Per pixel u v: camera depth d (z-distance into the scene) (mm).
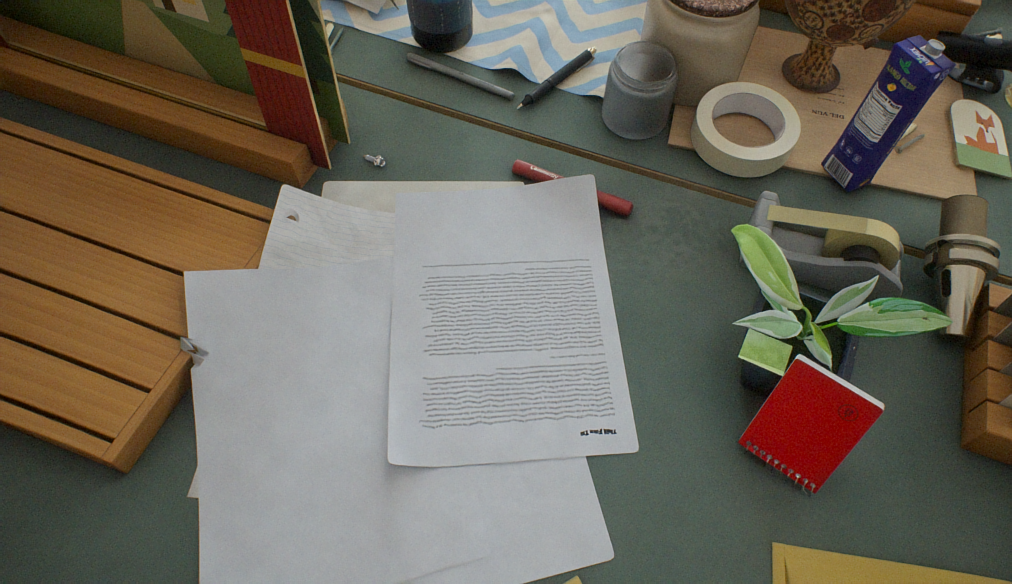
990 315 631
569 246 700
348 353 622
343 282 662
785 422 556
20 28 778
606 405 608
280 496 553
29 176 682
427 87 817
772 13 923
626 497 566
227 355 602
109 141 749
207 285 612
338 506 550
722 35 735
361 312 645
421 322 641
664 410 608
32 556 524
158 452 569
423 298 655
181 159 740
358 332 633
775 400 554
